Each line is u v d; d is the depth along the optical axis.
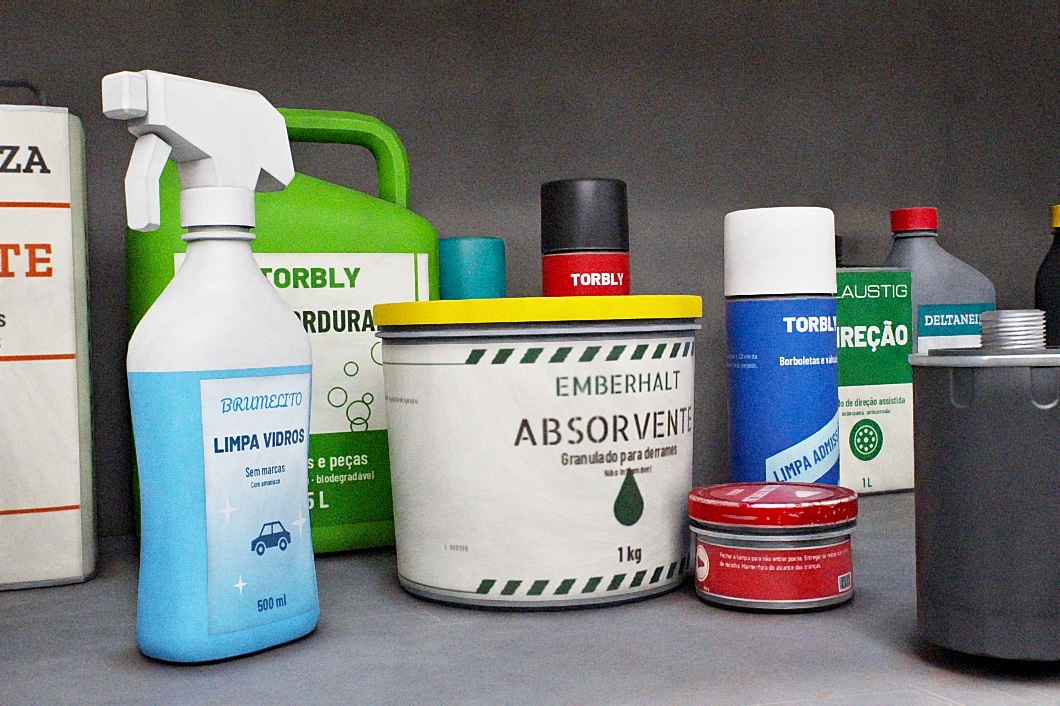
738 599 0.583
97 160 0.894
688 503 0.614
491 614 0.594
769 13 1.116
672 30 1.077
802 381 0.693
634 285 1.065
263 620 0.530
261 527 0.532
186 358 0.508
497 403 0.590
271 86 0.942
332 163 0.961
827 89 1.141
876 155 1.164
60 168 0.687
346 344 0.752
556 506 0.591
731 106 1.101
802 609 0.578
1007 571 0.459
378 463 0.762
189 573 0.512
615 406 0.596
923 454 0.487
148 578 0.521
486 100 1.010
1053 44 1.248
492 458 0.593
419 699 0.462
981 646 0.465
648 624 0.567
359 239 0.756
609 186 0.875
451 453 0.602
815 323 0.695
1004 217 1.225
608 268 0.874
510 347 0.587
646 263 1.070
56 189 0.686
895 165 1.172
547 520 0.592
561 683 0.477
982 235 1.215
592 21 1.047
